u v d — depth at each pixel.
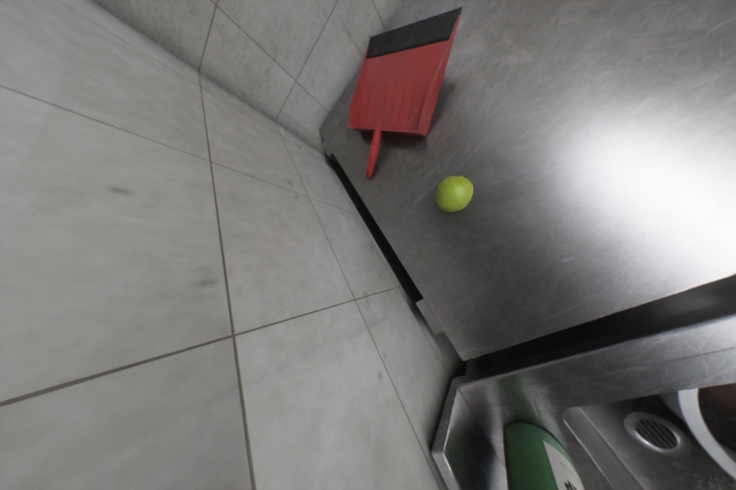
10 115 0.160
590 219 0.262
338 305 0.302
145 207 0.191
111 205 0.172
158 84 0.320
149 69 0.328
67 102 0.199
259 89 0.533
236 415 0.146
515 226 0.312
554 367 0.282
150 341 0.138
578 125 0.278
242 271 0.222
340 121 0.613
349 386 0.229
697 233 0.212
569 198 0.277
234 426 0.142
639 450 0.395
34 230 0.132
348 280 0.363
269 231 0.294
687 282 0.213
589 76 0.276
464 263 0.353
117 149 0.206
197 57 0.436
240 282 0.212
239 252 0.234
